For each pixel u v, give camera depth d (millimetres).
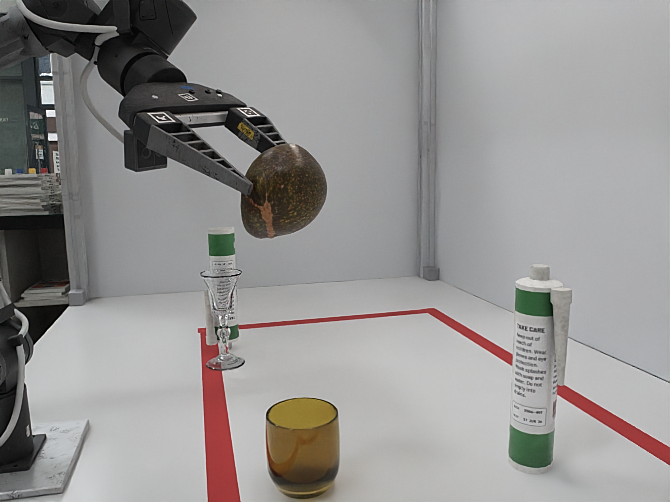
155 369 923
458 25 1417
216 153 463
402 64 1574
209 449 655
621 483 566
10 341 600
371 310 1286
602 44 924
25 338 633
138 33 543
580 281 1015
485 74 1302
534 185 1139
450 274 1545
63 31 529
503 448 645
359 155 1581
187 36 1417
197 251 1504
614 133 911
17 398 591
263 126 544
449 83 1486
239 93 1471
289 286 1561
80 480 589
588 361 925
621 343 921
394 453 640
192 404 783
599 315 970
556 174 1067
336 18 1508
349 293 1463
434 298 1391
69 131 1342
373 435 684
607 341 953
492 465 609
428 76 1567
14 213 1910
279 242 1559
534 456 585
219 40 1439
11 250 1994
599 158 949
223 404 782
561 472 590
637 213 872
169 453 646
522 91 1161
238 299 1415
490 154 1302
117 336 1111
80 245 1387
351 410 757
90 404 785
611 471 589
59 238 2361
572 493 551
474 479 582
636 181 871
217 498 555
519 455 593
